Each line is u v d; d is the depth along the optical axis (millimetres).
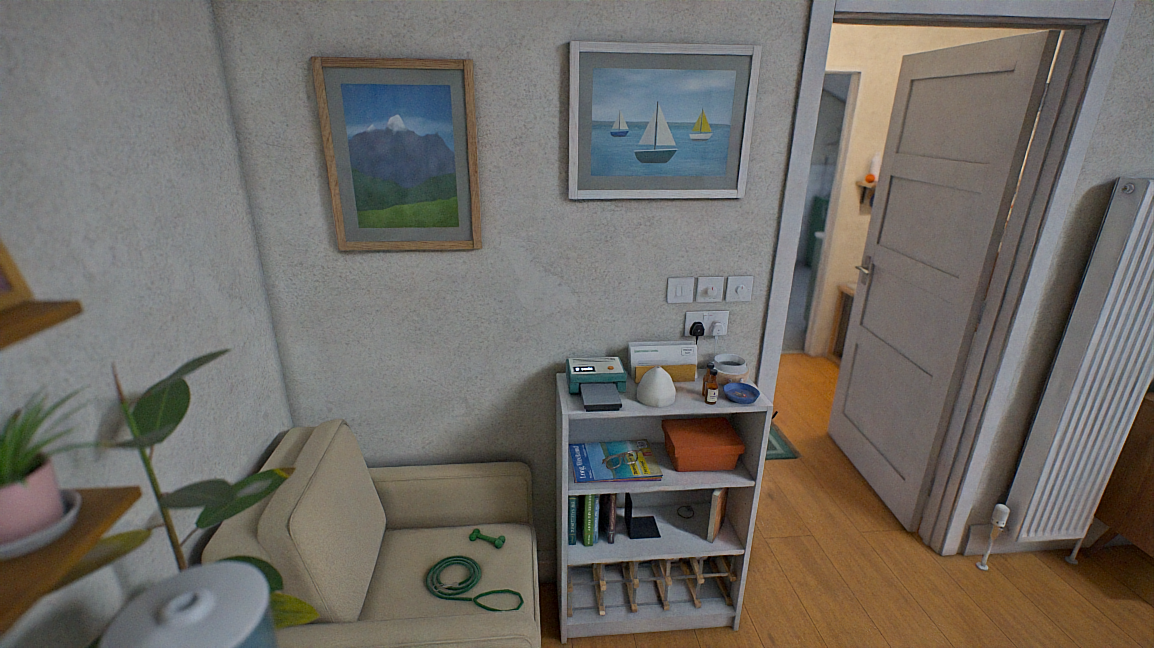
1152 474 2076
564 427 1632
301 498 1353
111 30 1073
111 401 1050
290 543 1269
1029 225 1896
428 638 1289
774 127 1667
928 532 2391
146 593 769
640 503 2070
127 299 1099
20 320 666
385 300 1745
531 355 1859
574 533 1869
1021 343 2005
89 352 1000
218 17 1438
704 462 1802
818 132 6429
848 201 3869
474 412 1915
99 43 1041
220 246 1444
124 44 1107
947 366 2223
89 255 1005
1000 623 2037
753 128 1663
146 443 750
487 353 1841
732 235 1775
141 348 1136
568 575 1899
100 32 1044
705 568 2155
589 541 1873
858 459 2896
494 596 1600
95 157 1025
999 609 2095
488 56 1528
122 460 1075
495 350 1840
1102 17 1629
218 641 700
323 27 1468
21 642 853
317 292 1717
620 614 1953
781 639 1966
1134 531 2142
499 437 1959
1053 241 1872
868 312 2836
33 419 739
